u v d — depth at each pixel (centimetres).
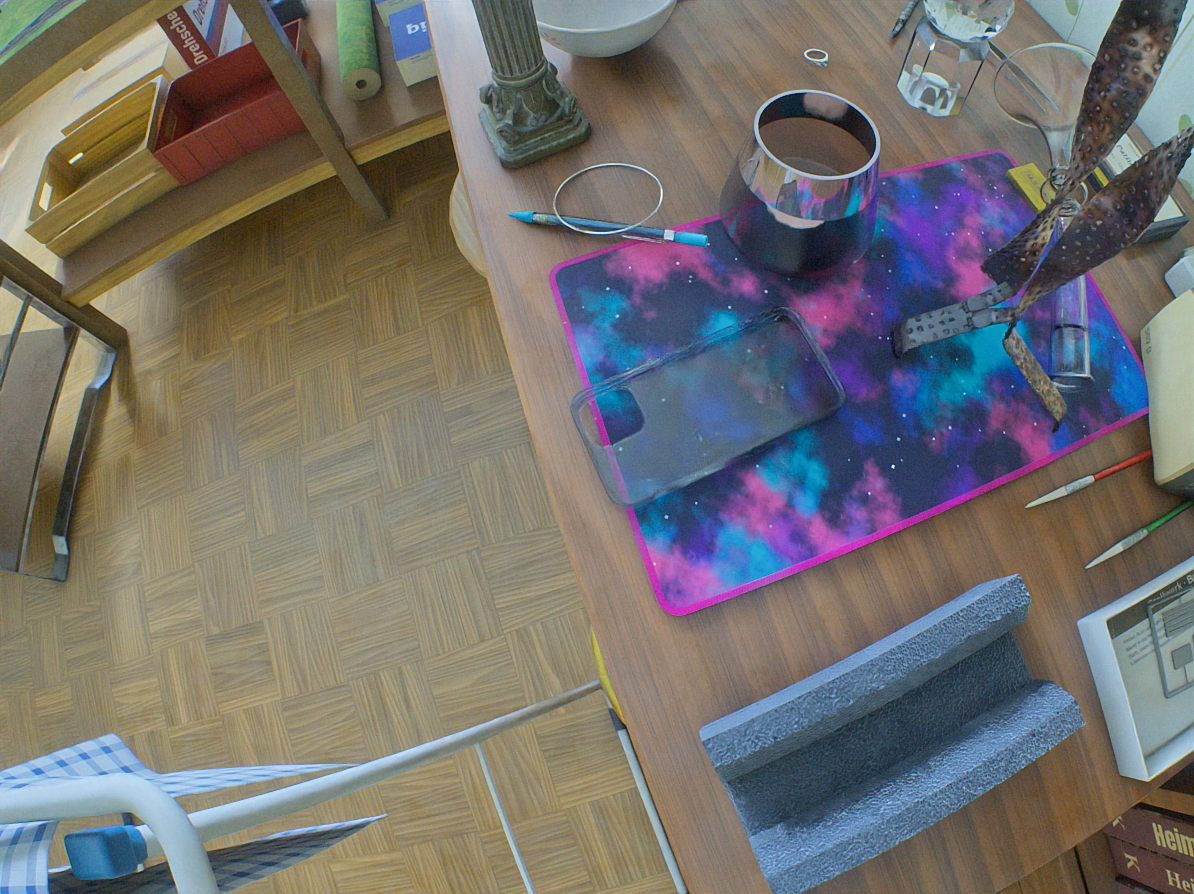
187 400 121.3
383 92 114.7
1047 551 33.7
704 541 34.3
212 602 107.2
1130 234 21.7
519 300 39.7
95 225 105.7
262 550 110.4
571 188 42.5
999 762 26.1
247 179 109.4
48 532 112.1
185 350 125.5
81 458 117.9
